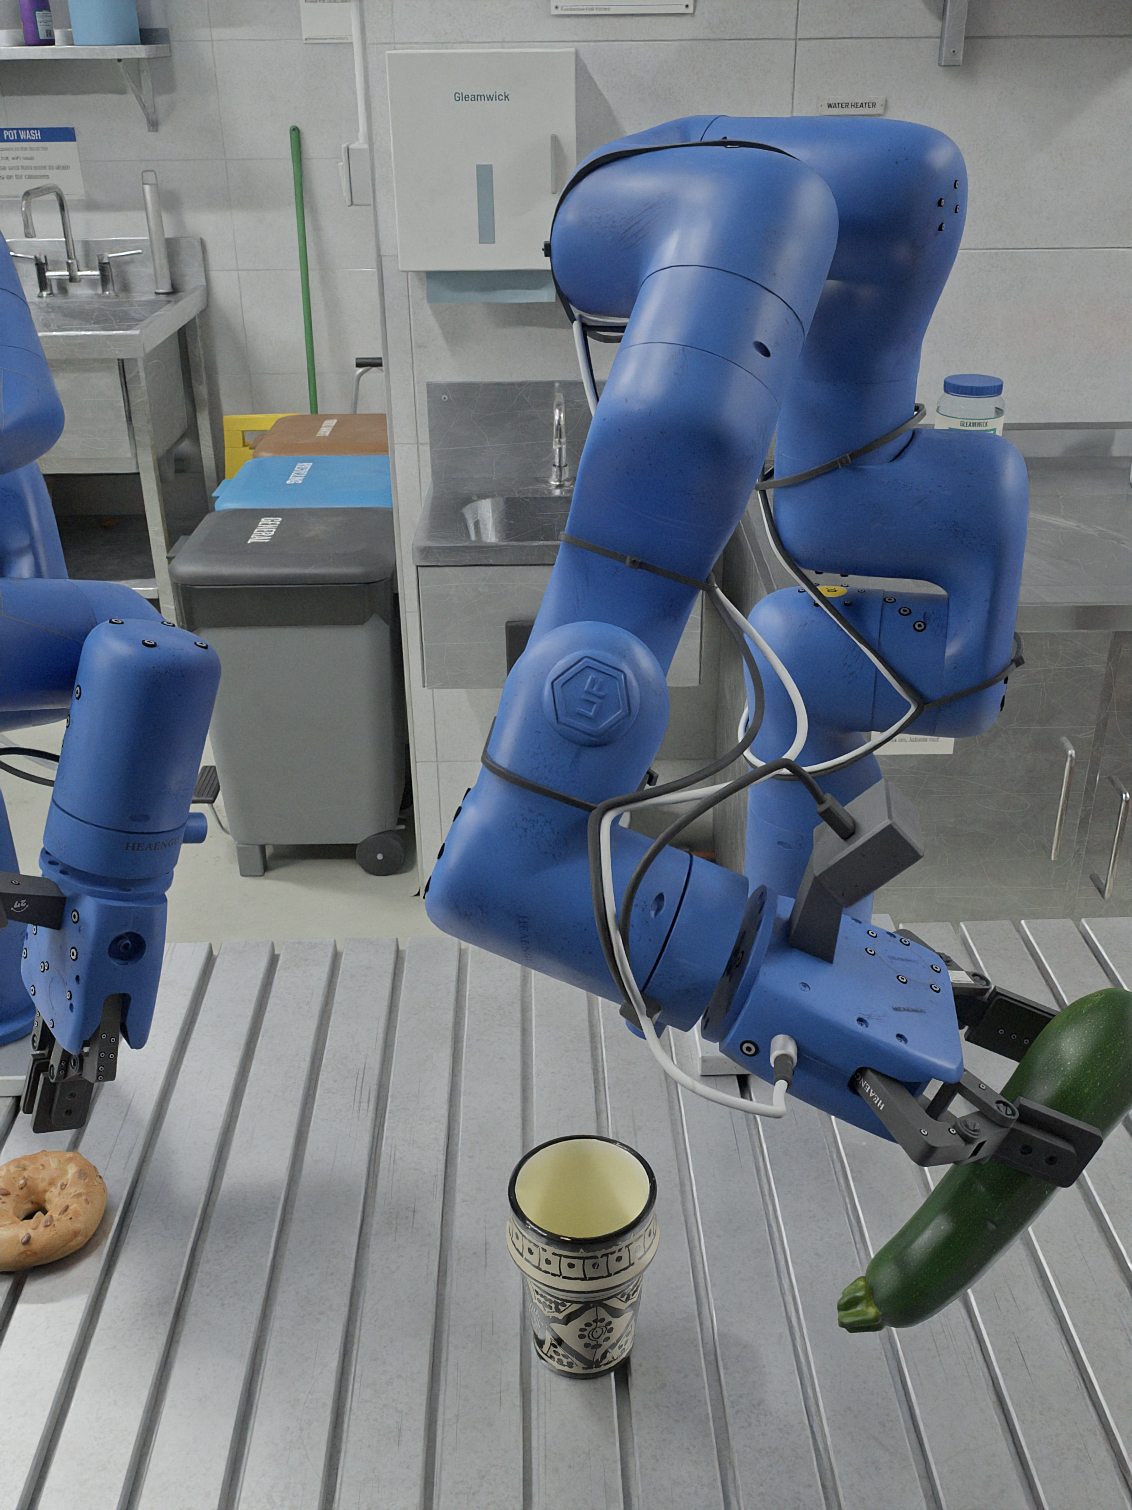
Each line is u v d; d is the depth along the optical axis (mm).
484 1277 849
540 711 604
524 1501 732
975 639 885
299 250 4090
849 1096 604
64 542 4224
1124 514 2090
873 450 856
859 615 916
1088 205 2226
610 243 697
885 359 832
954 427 2213
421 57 2014
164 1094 1011
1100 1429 767
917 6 2099
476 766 2674
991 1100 598
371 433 3335
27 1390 781
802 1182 916
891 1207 896
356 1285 860
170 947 1159
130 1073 1019
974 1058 1024
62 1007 803
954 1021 628
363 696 2674
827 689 918
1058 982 1105
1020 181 2210
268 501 2891
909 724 912
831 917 611
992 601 870
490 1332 813
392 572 2591
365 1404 771
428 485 2426
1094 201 2224
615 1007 1082
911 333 830
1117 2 2098
